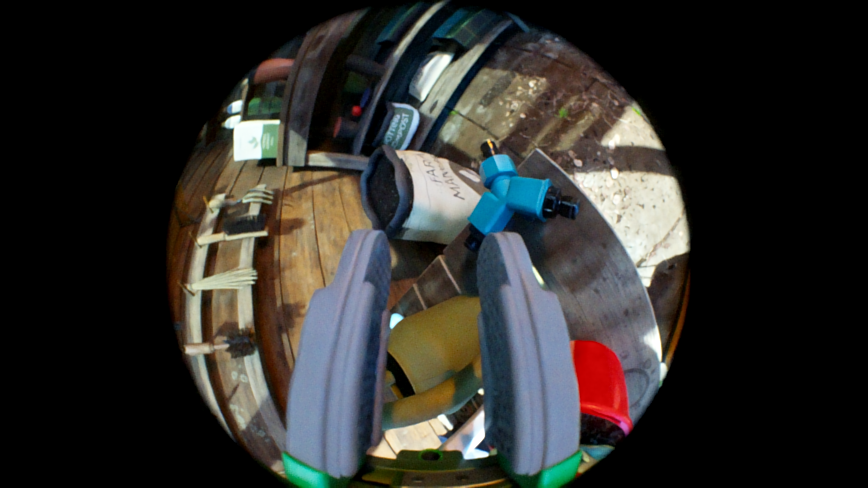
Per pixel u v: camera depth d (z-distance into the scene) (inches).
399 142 34.52
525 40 11.51
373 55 22.66
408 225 18.32
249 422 5.59
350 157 29.82
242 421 5.05
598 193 15.59
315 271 18.66
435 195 18.39
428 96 29.33
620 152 10.95
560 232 5.48
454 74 22.65
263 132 15.66
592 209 4.37
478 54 17.37
